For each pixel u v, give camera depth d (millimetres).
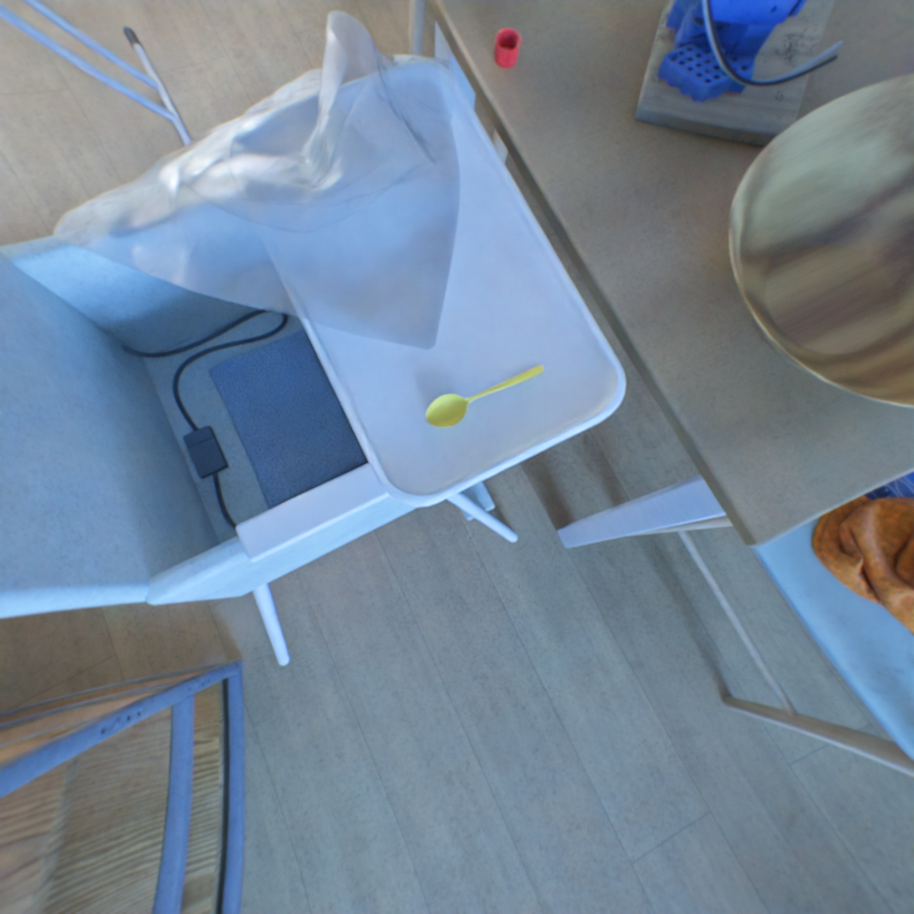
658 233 553
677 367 519
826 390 521
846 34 610
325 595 1161
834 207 539
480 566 1191
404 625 1154
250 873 1044
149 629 1130
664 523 698
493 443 481
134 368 648
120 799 840
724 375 520
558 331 510
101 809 837
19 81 1406
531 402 492
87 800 839
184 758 852
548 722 1124
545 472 1249
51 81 1414
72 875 823
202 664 1119
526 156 568
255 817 1062
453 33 600
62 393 462
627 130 580
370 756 1094
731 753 1130
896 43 607
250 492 660
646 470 1263
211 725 1036
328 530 521
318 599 1158
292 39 1493
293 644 1135
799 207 534
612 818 1091
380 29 1517
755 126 568
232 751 1063
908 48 605
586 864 1072
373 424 479
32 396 420
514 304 514
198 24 1482
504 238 530
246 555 458
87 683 1104
